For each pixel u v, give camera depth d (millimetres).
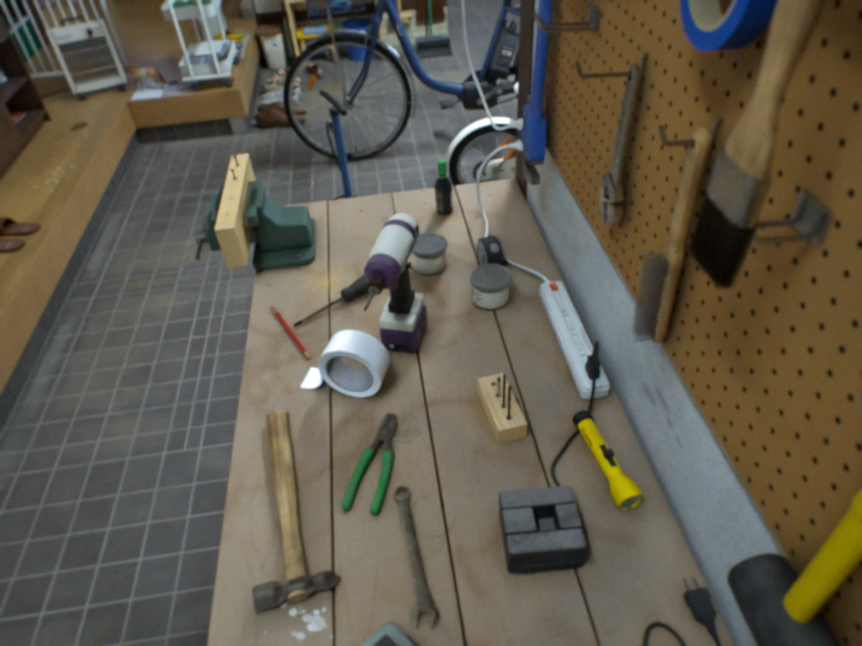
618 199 814
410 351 1105
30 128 3242
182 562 1767
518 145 1328
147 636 1620
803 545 546
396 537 849
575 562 789
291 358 1118
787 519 564
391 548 837
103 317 2595
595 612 761
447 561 820
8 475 2026
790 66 383
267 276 1303
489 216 1425
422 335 1125
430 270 1265
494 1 5599
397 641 700
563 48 1009
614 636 739
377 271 940
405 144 3612
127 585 1725
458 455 943
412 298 1090
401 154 3523
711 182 471
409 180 3301
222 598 799
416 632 755
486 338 1128
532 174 1171
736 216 443
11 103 3372
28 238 2574
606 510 862
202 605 1672
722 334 634
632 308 926
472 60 4547
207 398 2226
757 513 657
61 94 3753
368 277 951
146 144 3802
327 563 827
